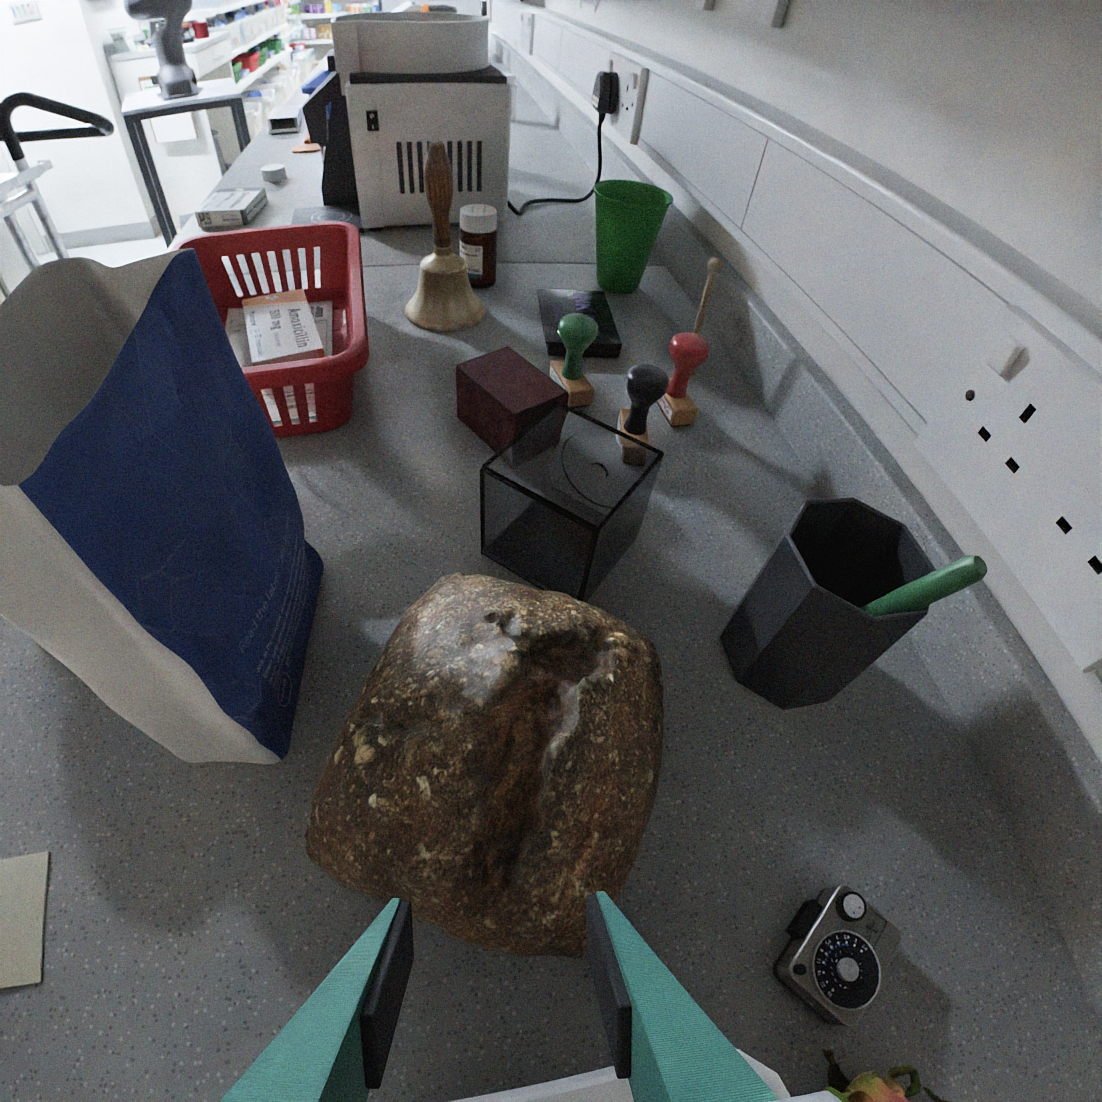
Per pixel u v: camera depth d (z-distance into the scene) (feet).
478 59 1.883
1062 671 0.850
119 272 0.585
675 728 0.979
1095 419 0.628
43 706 0.890
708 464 1.428
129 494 0.495
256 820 0.823
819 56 1.216
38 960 0.651
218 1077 0.608
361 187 2.023
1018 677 0.877
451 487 1.303
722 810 0.894
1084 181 0.699
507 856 0.634
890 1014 0.708
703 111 1.564
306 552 1.056
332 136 2.122
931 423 0.910
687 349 1.358
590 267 2.115
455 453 1.377
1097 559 0.662
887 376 1.033
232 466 0.701
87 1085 0.573
